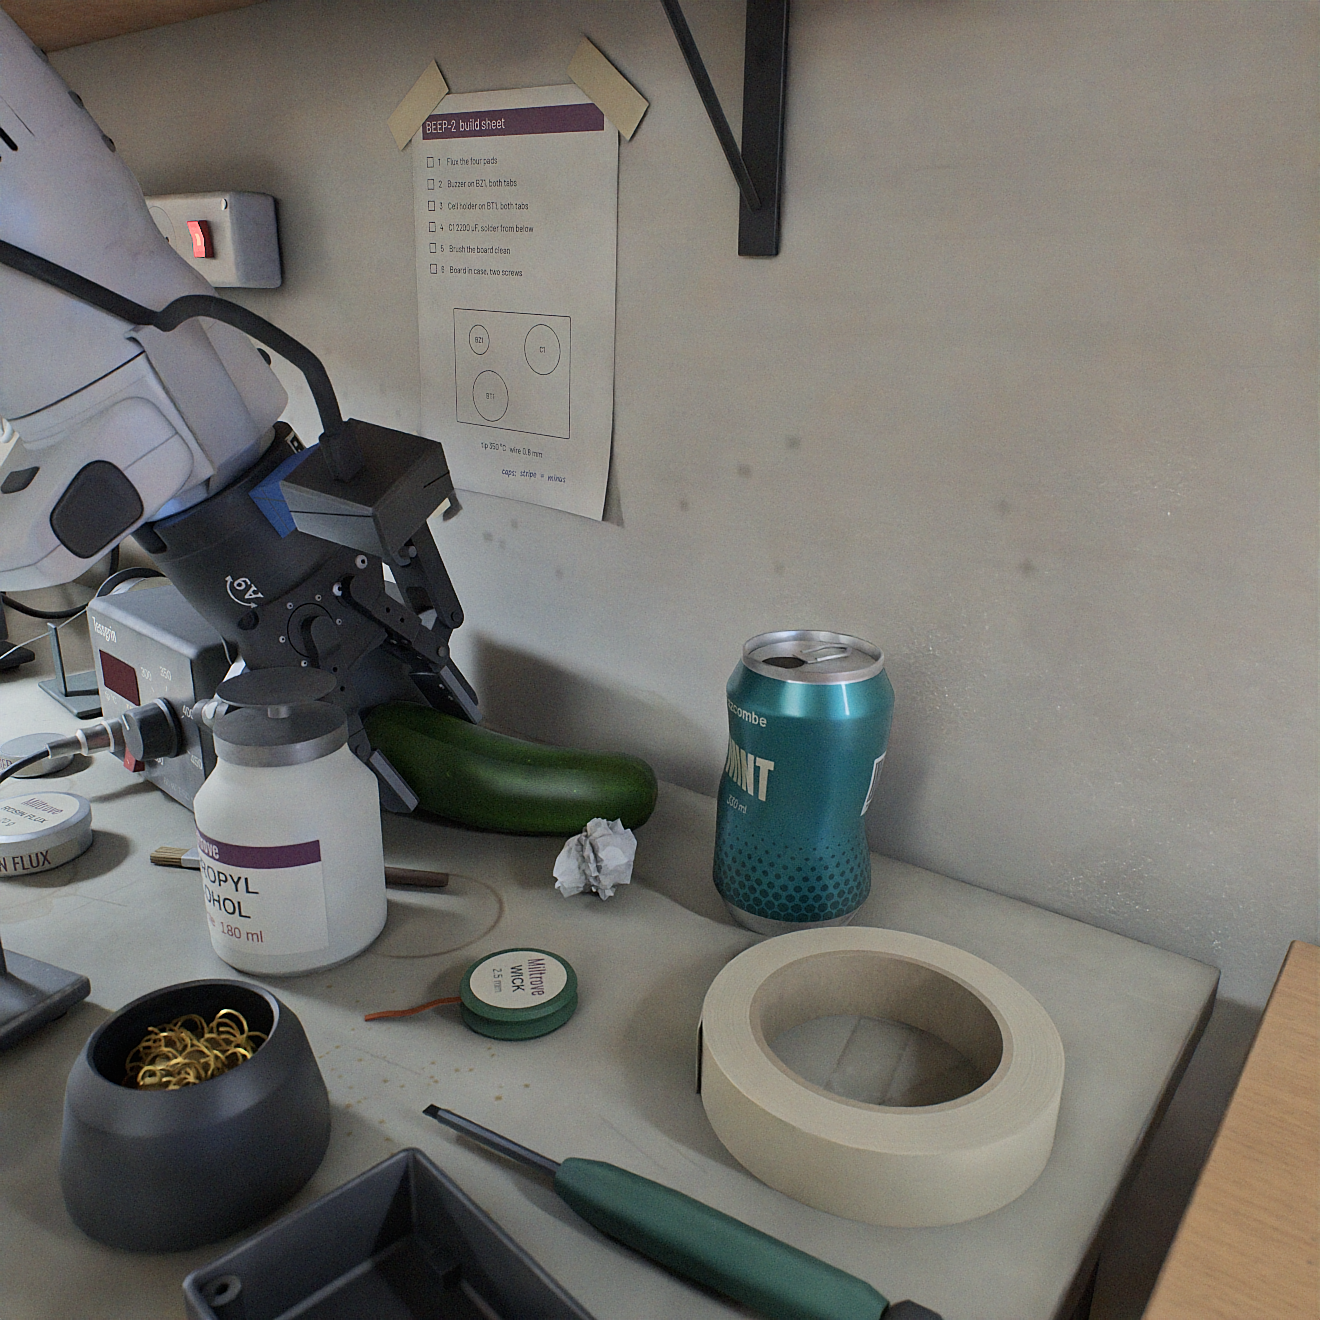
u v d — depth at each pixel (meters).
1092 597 0.443
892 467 0.482
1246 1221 0.281
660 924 0.446
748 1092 0.316
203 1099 0.286
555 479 0.604
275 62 0.660
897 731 0.513
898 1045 0.376
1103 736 0.455
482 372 0.618
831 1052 0.372
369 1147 0.327
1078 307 0.420
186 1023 0.338
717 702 0.574
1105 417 0.423
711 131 0.495
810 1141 0.302
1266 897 0.431
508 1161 0.323
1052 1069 0.328
